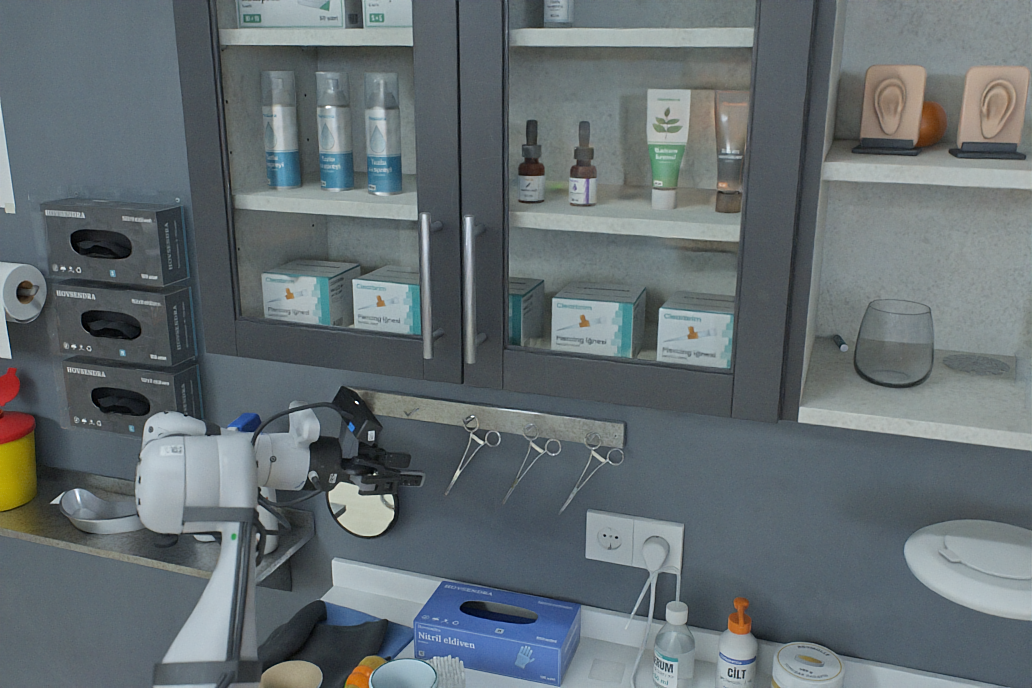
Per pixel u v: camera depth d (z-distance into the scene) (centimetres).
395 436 160.6
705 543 147.2
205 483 90.2
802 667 135.1
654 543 146.3
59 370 181.6
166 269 158.8
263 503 116.2
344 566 169.7
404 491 163.0
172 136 159.0
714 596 149.2
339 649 151.7
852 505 137.9
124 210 156.9
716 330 112.5
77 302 165.6
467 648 148.1
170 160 160.4
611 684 145.6
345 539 170.1
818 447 137.2
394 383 157.8
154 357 163.3
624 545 150.7
